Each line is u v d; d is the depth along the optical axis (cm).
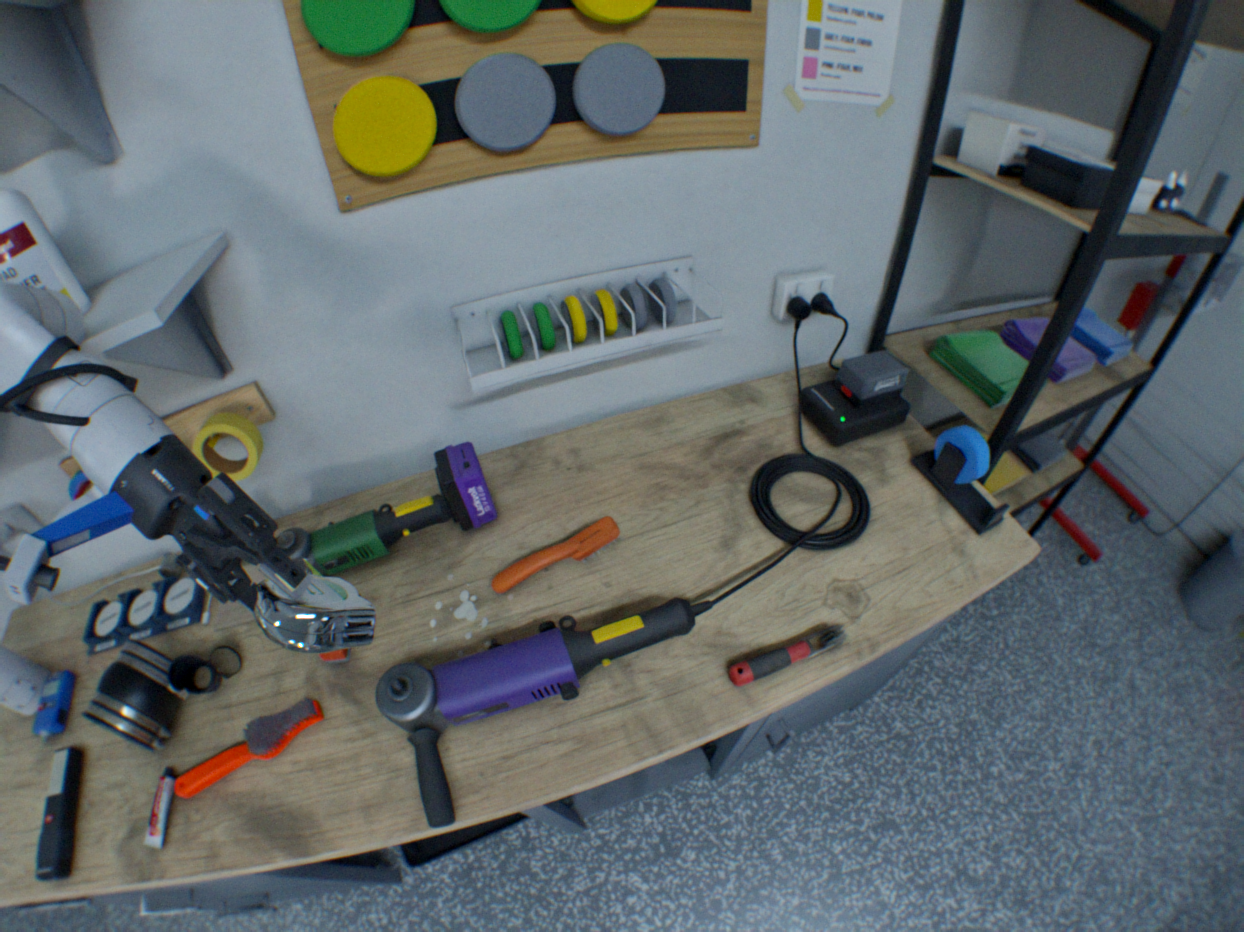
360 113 45.1
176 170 41.6
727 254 82.4
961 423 149.9
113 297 38.9
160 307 34.5
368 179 52.8
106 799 43.9
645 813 121.5
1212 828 89.0
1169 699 121.7
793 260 88.0
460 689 53.1
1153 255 60.8
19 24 20.6
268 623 31.2
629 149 62.8
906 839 109.9
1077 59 70.2
